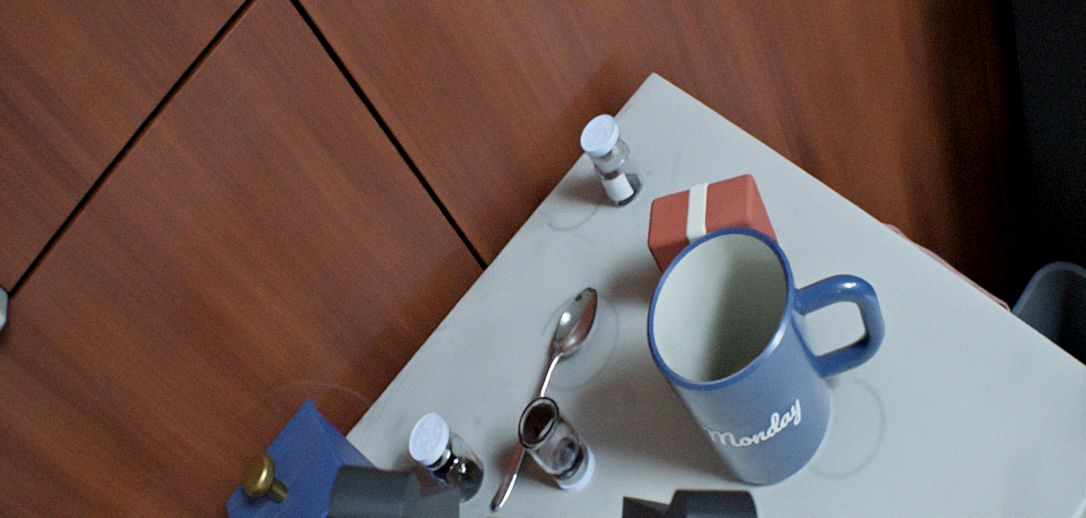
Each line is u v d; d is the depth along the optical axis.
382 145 0.602
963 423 0.400
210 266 0.566
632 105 0.661
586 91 0.678
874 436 0.423
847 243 0.491
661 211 0.501
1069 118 0.902
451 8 0.591
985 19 0.933
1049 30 0.848
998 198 1.099
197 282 0.565
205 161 0.538
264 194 0.568
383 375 0.676
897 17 0.847
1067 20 0.816
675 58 0.713
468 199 0.658
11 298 0.506
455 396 0.602
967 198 1.053
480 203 0.665
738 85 0.763
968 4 0.905
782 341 0.375
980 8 0.920
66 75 0.473
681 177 0.593
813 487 0.427
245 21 0.519
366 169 0.602
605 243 0.600
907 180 0.963
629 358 0.536
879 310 0.399
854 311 0.466
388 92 0.590
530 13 0.625
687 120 0.619
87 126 0.491
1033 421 0.381
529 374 0.575
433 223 0.648
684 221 0.487
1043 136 0.962
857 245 0.486
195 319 0.574
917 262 0.459
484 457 0.559
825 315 0.475
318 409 0.655
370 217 0.618
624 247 0.588
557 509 0.507
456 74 0.612
